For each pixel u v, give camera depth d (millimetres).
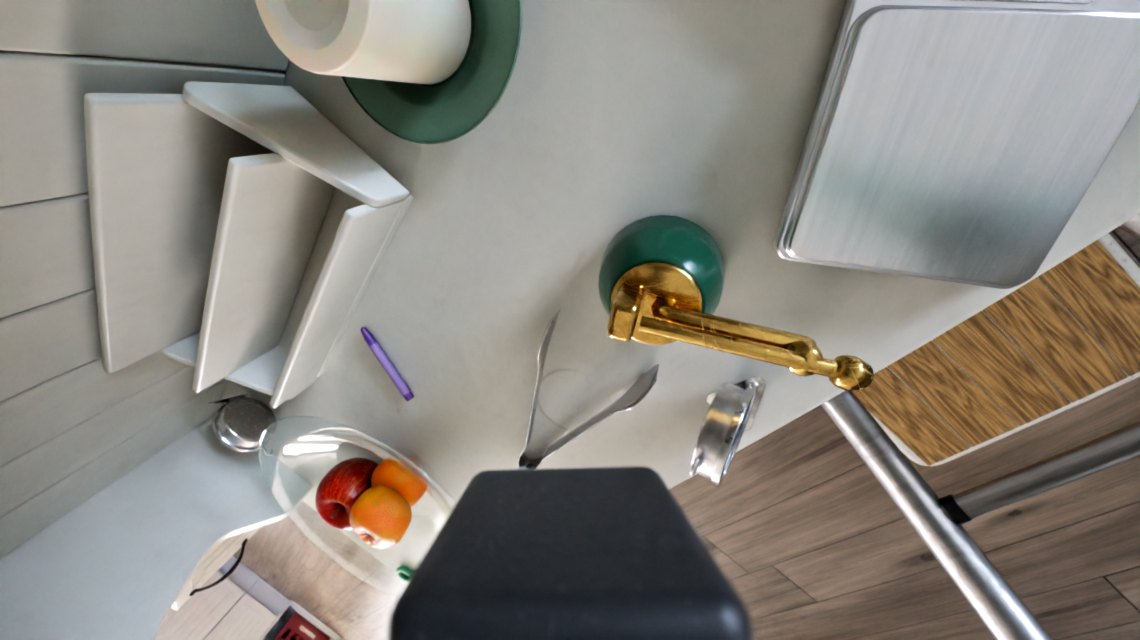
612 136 247
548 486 57
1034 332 731
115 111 198
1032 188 178
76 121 205
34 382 284
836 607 1401
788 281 251
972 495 510
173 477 499
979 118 174
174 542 460
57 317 268
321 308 313
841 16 189
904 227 201
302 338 326
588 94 241
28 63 173
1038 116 167
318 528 2520
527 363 349
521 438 395
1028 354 750
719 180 239
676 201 252
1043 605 1133
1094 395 742
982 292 220
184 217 282
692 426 324
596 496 53
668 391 316
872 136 189
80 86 196
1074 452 450
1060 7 155
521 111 257
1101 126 161
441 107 257
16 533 369
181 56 228
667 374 310
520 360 350
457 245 318
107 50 196
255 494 541
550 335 324
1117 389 837
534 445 393
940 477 1062
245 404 501
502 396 377
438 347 375
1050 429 919
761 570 1434
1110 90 155
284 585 3315
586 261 289
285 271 340
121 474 464
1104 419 871
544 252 297
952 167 184
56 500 391
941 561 519
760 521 1332
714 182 240
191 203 279
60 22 173
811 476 1191
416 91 263
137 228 256
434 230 319
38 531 396
